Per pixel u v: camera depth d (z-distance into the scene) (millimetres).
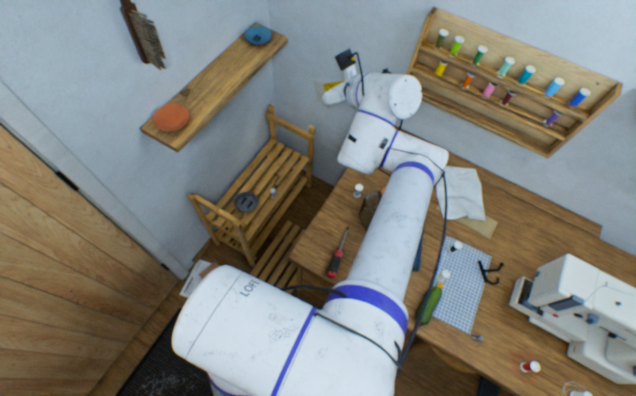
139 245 1444
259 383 412
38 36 717
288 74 1615
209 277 454
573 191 1301
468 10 1003
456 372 1766
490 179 1411
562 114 1057
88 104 891
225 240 1883
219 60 1235
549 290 954
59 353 1279
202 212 1605
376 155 846
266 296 454
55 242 1015
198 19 1081
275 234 2038
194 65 1166
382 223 629
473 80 1152
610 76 948
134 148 1108
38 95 773
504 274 1229
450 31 1066
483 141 1337
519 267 1245
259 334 418
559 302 950
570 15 888
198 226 1760
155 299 1738
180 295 1844
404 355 463
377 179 1373
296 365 406
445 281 1202
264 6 1350
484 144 1345
